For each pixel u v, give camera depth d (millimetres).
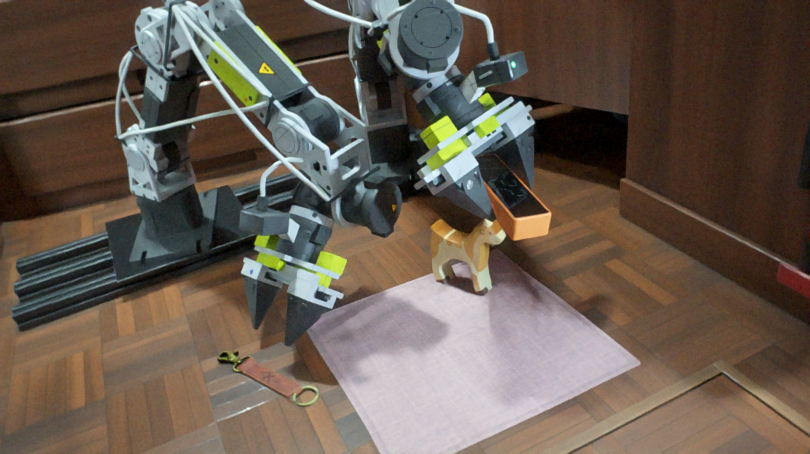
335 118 776
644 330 778
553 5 979
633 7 858
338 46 1297
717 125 793
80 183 1276
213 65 770
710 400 672
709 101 792
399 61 654
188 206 1039
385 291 917
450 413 703
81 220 1254
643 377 713
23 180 1245
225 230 1062
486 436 669
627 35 916
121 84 898
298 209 796
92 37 1159
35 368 866
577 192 1096
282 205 1151
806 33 649
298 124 740
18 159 1225
